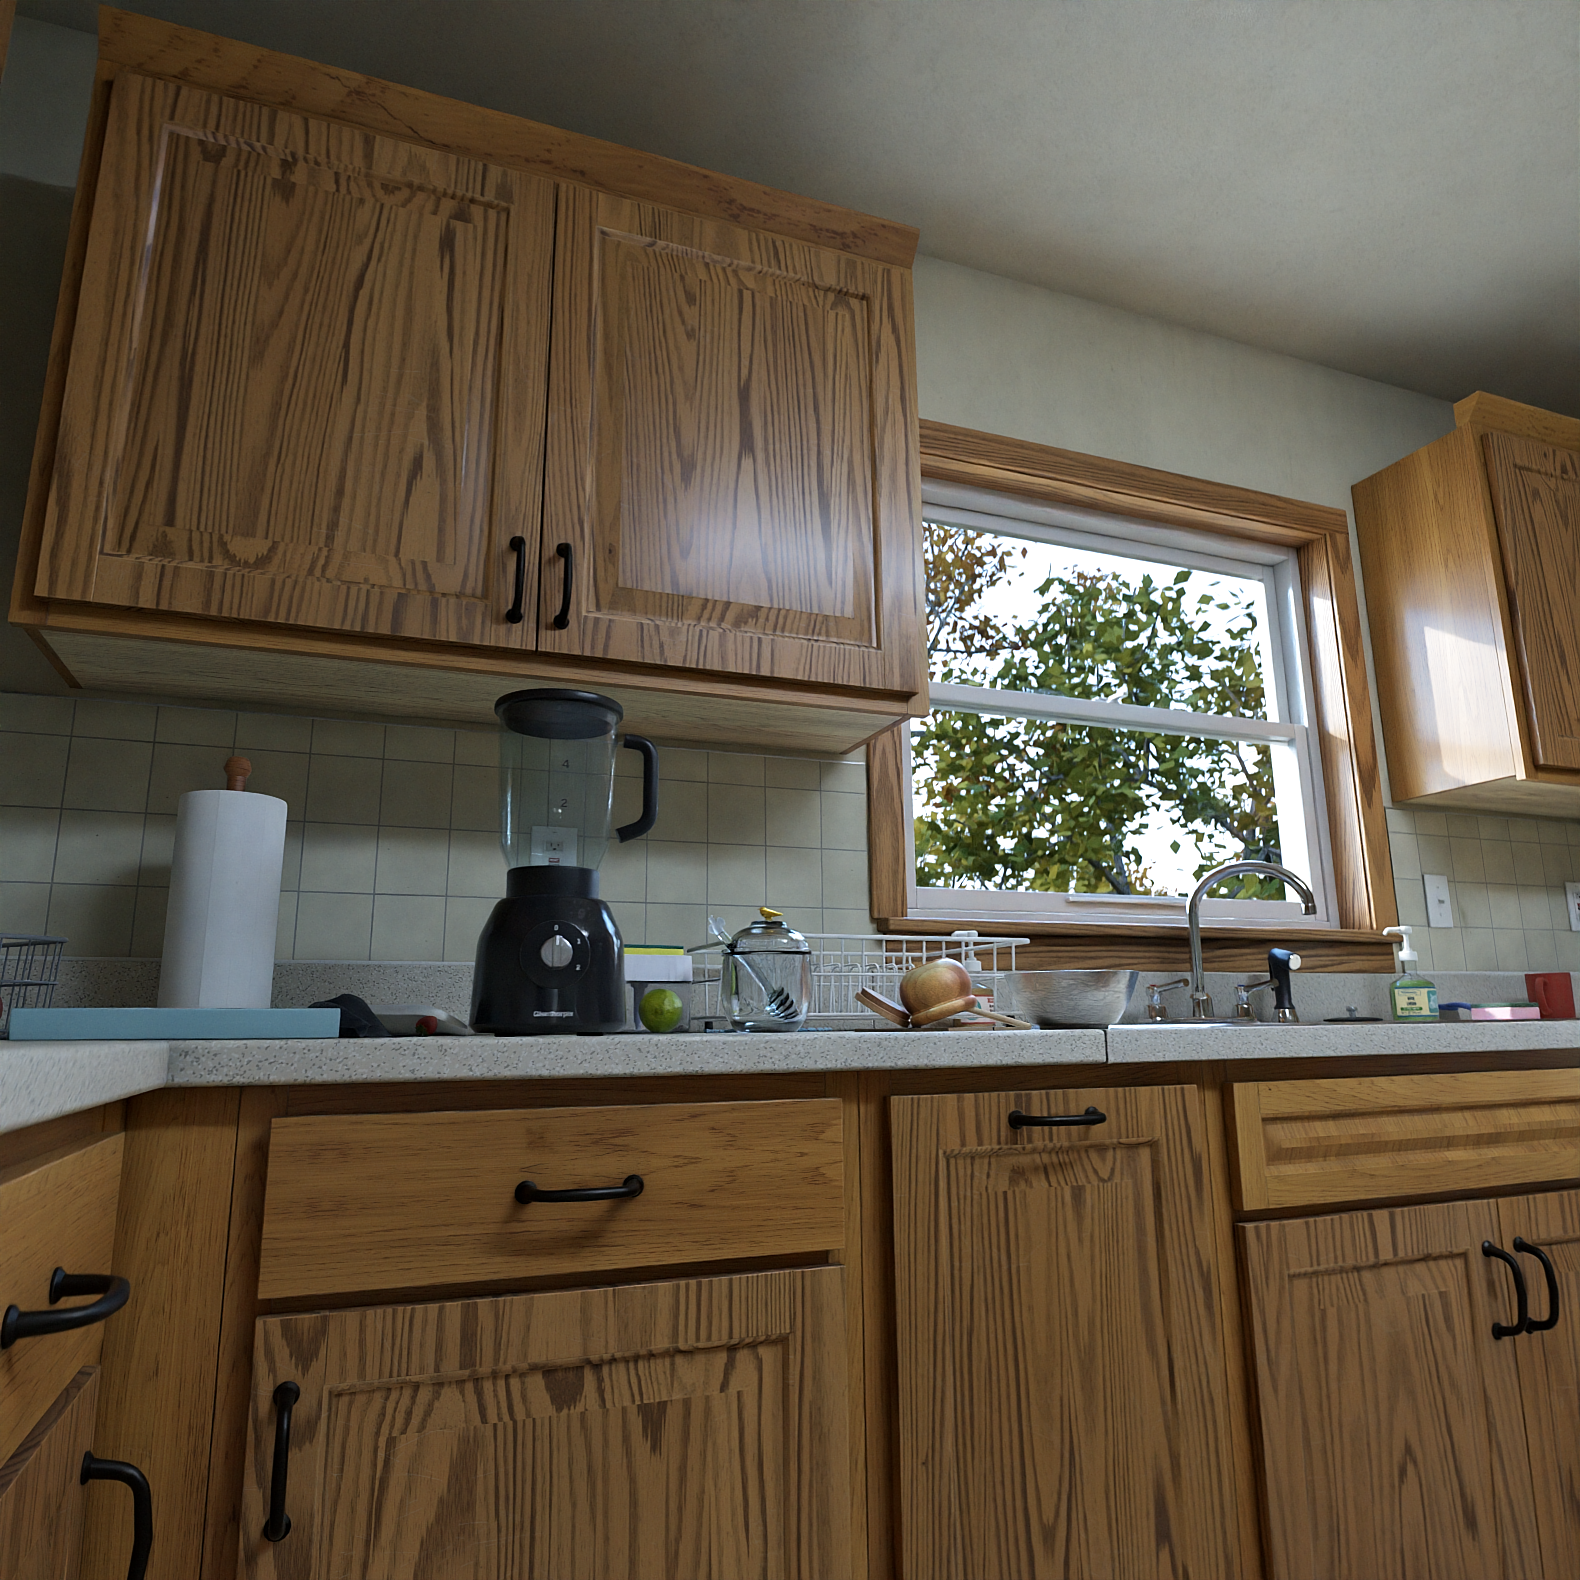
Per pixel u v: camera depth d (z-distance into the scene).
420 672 1.460
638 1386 1.019
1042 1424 1.154
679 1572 0.996
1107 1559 1.150
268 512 1.338
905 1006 1.359
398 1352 0.949
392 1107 1.005
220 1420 0.908
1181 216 2.125
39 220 1.614
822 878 1.857
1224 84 1.823
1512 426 2.331
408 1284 0.962
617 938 1.220
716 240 1.658
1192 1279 1.256
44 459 1.274
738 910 1.790
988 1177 1.193
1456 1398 1.364
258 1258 0.942
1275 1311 1.289
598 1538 0.977
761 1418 1.054
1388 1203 1.410
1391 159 1.984
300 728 1.599
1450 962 2.361
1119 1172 1.253
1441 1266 1.404
